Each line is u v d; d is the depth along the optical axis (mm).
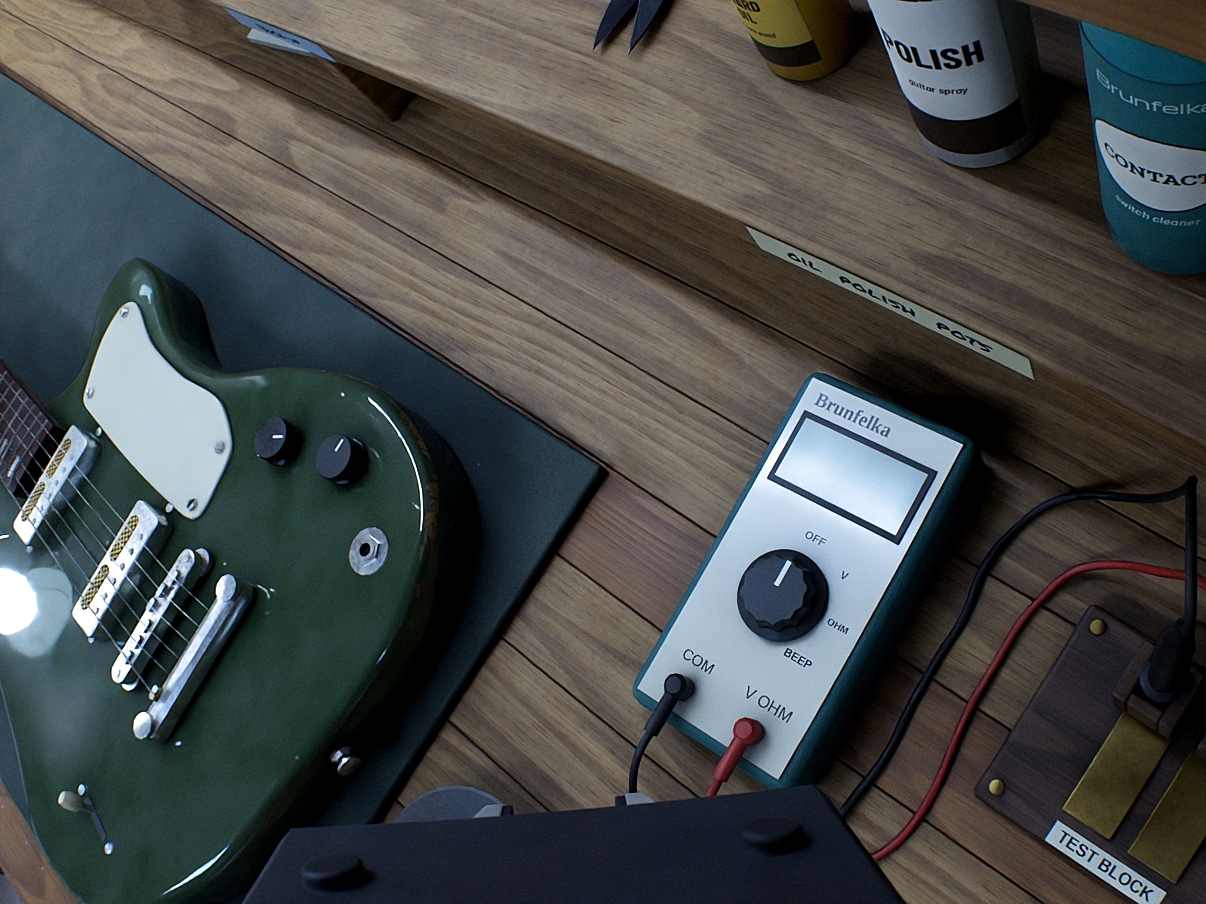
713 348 549
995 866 414
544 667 532
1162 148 269
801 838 103
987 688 439
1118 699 373
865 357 512
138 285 694
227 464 598
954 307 361
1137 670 372
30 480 676
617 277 589
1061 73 371
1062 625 434
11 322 836
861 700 461
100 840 554
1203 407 314
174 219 774
